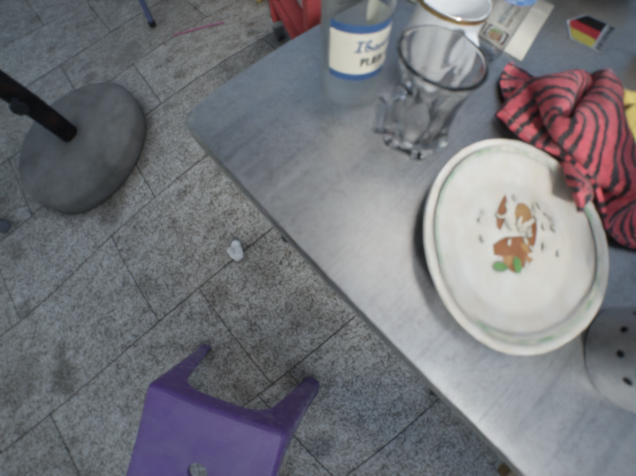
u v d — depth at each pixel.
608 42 0.323
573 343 0.228
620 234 0.246
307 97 0.296
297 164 0.276
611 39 0.325
